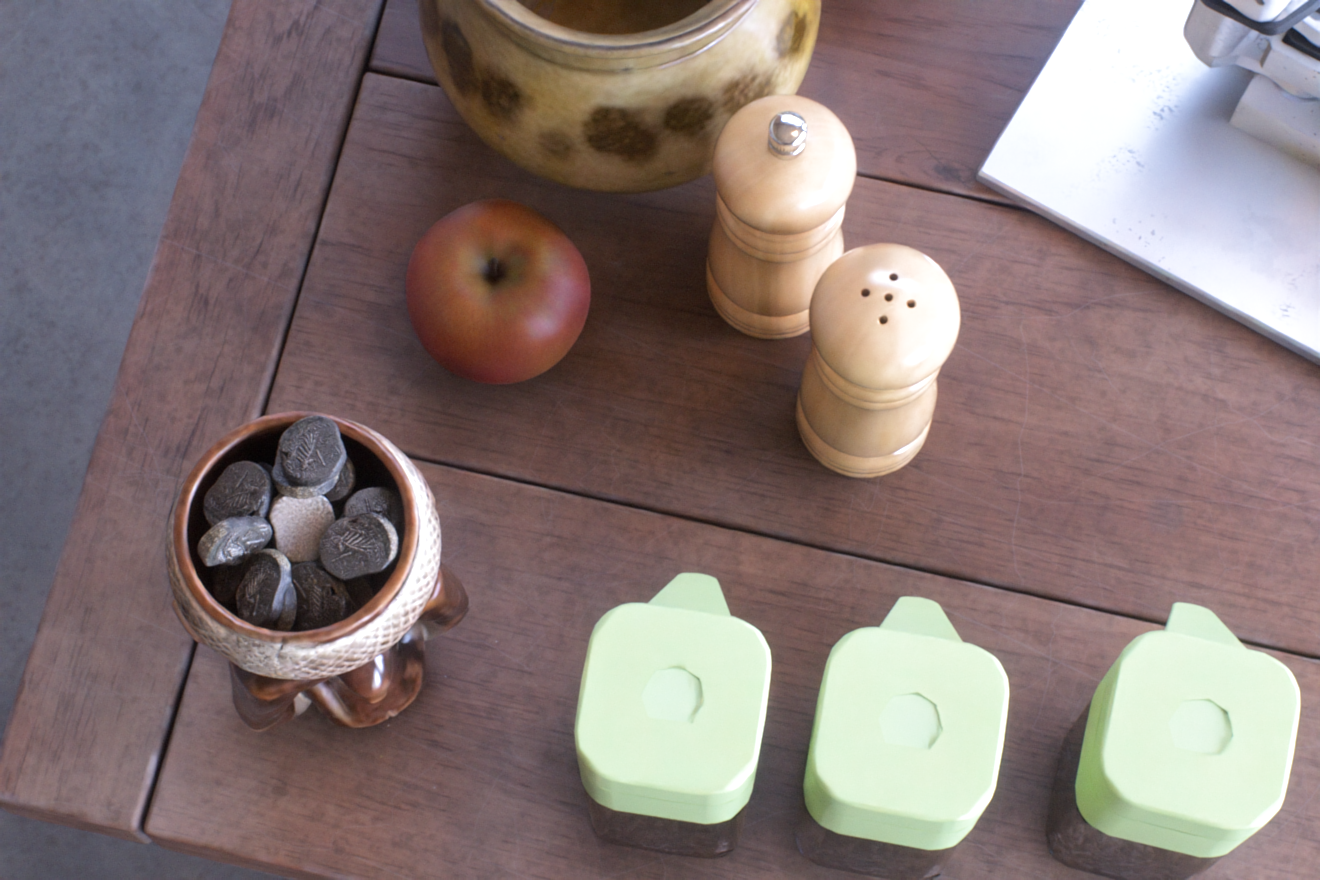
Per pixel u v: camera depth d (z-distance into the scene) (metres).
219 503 0.840
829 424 1.004
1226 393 1.054
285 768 1.010
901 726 0.873
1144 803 0.865
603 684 0.877
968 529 1.037
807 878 0.997
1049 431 1.049
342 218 1.076
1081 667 1.021
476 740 1.013
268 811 1.005
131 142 1.901
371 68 1.098
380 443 0.841
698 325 1.063
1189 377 1.056
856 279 0.932
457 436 1.049
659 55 0.954
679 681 0.878
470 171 1.082
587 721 0.873
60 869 1.749
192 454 1.047
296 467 0.830
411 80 1.099
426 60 1.097
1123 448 1.047
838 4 1.104
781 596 1.029
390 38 1.100
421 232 1.075
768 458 1.046
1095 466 1.045
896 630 0.883
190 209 1.078
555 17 1.088
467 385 1.055
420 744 1.013
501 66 0.975
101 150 1.899
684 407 1.052
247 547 0.834
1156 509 1.040
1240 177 1.070
